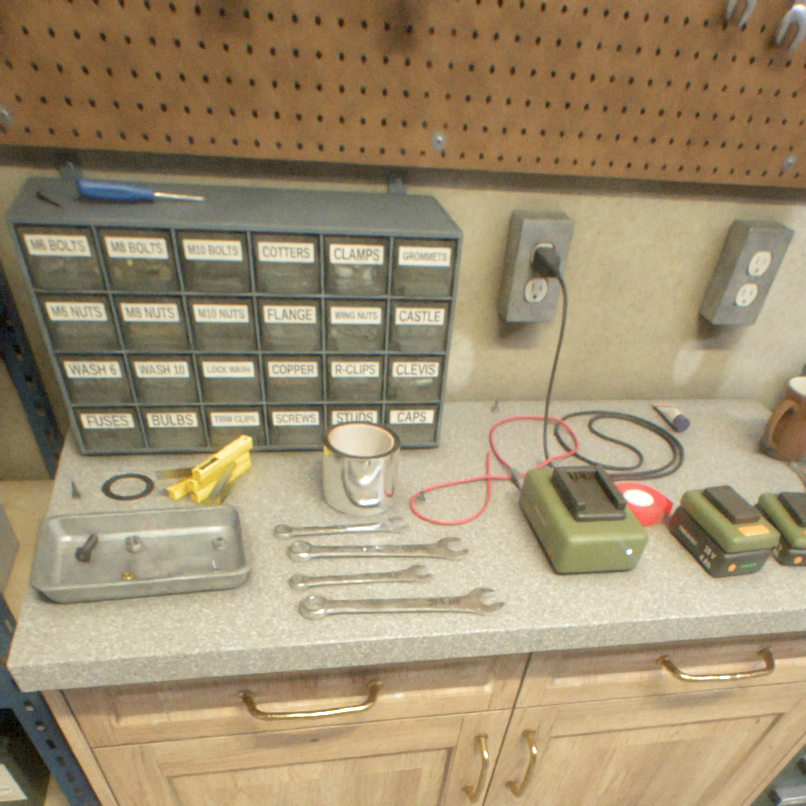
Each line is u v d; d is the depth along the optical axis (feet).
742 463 3.267
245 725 2.696
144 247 2.324
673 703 3.133
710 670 2.989
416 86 2.453
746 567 2.616
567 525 2.471
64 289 2.385
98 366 2.593
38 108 2.325
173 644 2.179
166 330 2.570
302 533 2.598
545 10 2.357
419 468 3.010
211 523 2.558
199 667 2.223
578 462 3.153
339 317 2.608
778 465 3.281
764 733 3.548
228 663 2.232
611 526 2.489
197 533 2.552
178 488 2.688
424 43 2.368
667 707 3.150
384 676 2.632
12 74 2.251
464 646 2.376
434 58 2.403
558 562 2.514
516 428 3.329
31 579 2.185
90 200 2.374
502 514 2.817
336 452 2.553
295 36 2.299
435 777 3.303
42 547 2.303
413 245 2.799
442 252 2.497
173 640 2.191
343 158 2.578
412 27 2.332
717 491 2.635
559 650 2.685
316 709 2.698
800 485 3.168
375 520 2.720
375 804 3.369
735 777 3.855
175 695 2.499
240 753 2.835
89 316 2.457
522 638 2.398
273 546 2.557
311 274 2.497
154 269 2.419
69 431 2.995
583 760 3.400
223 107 2.406
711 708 3.227
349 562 2.528
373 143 2.559
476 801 3.253
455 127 2.565
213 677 2.450
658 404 3.598
